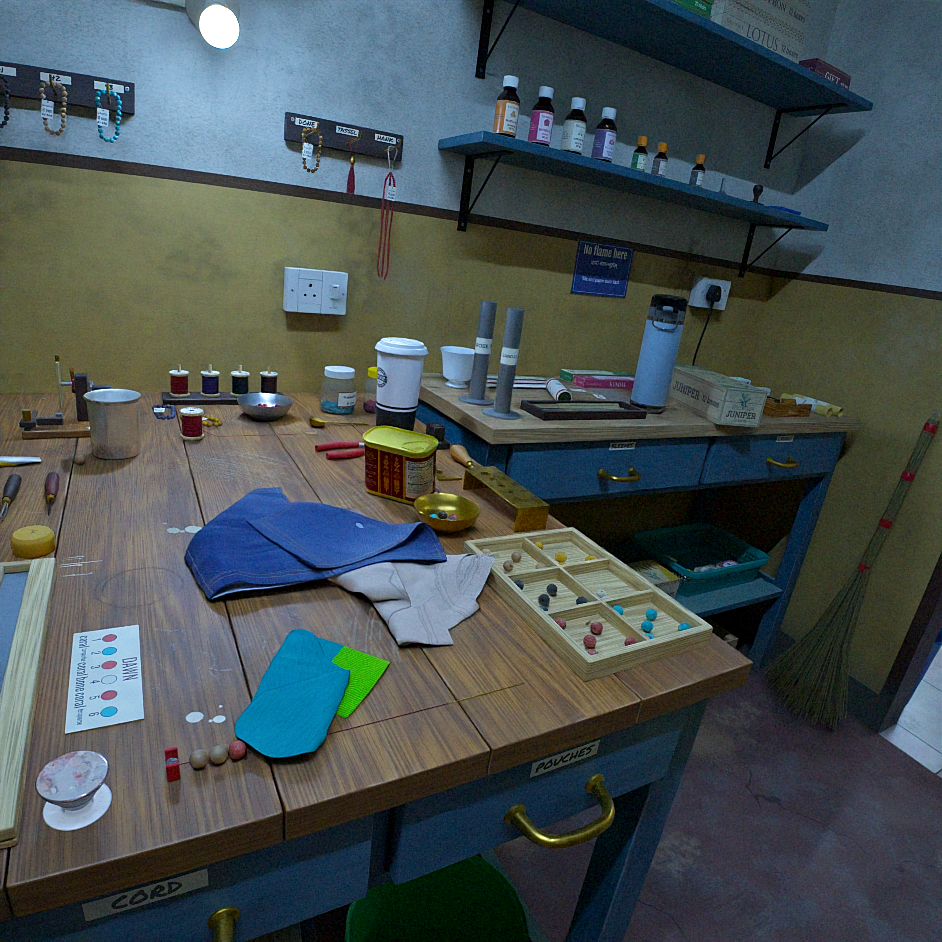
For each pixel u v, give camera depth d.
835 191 1.740
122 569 0.597
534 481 1.180
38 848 0.321
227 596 0.580
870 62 1.616
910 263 1.577
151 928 0.360
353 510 0.775
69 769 0.344
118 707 0.427
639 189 1.475
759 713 1.743
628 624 0.591
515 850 1.236
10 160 0.962
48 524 0.658
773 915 1.153
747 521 2.081
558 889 1.164
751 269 1.882
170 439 0.960
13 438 0.876
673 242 1.696
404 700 0.480
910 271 1.579
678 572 1.728
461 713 0.475
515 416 1.162
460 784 0.441
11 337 1.052
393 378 1.075
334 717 0.453
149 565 0.611
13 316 1.043
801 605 1.917
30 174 0.983
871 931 1.133
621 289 1.663
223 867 0.370
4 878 0.303
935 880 1.254
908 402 1.607
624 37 1.353
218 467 0.878
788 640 1.962
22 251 1.016
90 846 0.328
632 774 0.567
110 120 1.010
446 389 1.325
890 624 1.675
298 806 0.376
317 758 0.414
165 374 1.200
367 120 1.210
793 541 1.810
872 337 1.680
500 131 1.191
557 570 0.685
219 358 1.239
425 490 0.834
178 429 1.009
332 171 1.215
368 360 1.395
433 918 0.949
